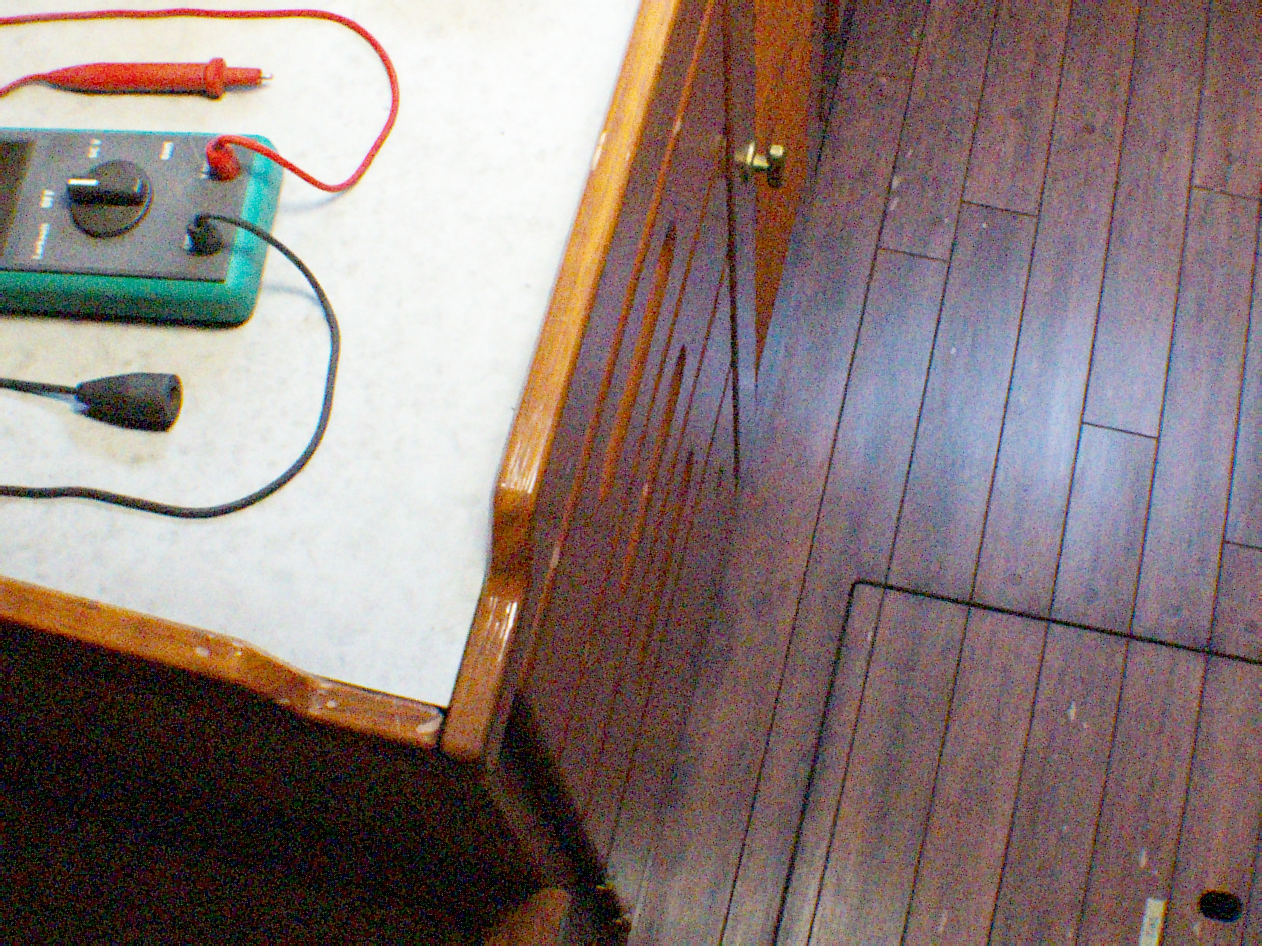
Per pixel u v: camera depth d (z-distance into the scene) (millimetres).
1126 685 1492
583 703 872
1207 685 1490
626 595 945
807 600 1531
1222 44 1745
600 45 774
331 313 721
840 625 1521
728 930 1422
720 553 1422
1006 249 1658
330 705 658
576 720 861
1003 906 1423
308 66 775
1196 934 1406
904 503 1563
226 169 709
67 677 780
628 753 1091
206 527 691
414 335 721
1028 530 1549
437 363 716
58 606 643
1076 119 1713
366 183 750
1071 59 1740
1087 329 1624
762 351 1429
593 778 968
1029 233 1664
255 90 772
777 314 1498
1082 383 1603
